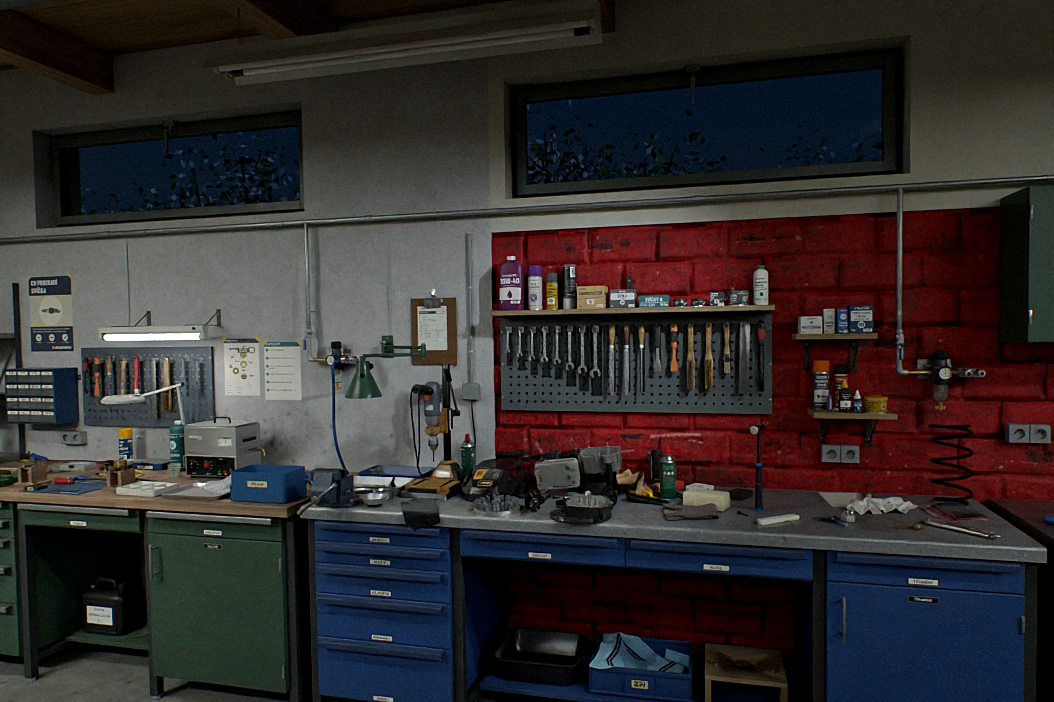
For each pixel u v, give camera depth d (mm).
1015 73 2743
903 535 2334
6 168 4016
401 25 2622
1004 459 2813
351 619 2818
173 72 3710
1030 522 2456
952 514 2512
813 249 2958
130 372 3832
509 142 3356
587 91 3253
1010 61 2746
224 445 3359
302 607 3017
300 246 3562
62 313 3955
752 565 2419
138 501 3004
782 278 2995
